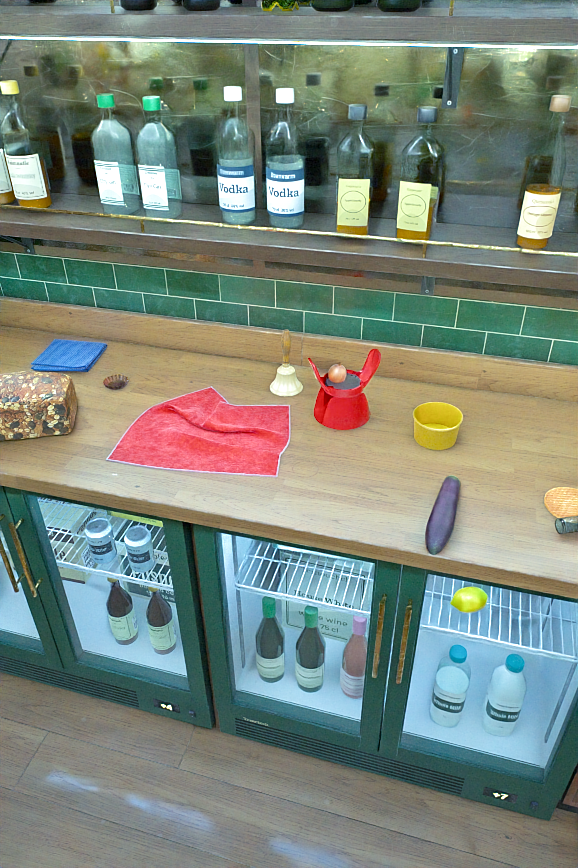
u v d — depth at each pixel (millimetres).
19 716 1927
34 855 1627
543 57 1249
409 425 1533
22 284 1887
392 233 1415
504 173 1380
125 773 1789
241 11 1213
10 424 1467
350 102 1385
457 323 1593
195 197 1596
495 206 1421
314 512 1295
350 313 1656
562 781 1543
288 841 1647
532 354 1585
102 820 1691
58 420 1479
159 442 1484
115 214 1431
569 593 1160
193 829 1672
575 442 1473
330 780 1768
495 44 1081
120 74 1483
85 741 1864
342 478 1379
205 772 1789
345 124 1412
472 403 1606
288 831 1666
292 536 1271
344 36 1117
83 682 1917
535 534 1239
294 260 1367
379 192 1471
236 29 1156
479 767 1606
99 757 1826
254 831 1667
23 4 1456
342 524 1266
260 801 1726
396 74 1333
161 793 1745
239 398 1635
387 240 1296
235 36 1163
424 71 1316
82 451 1464
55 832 1669
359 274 1591
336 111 1402
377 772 1751
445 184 1424
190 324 1782
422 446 1466
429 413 1512
